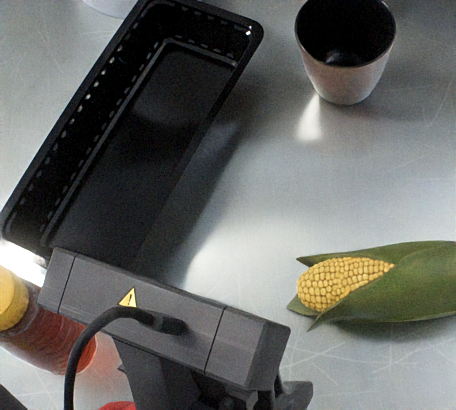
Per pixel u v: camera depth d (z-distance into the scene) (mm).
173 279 624
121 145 658
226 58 682
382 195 646
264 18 698
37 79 680
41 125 666
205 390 395
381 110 670
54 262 369
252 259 630
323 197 646
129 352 357
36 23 698
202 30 669
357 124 666
